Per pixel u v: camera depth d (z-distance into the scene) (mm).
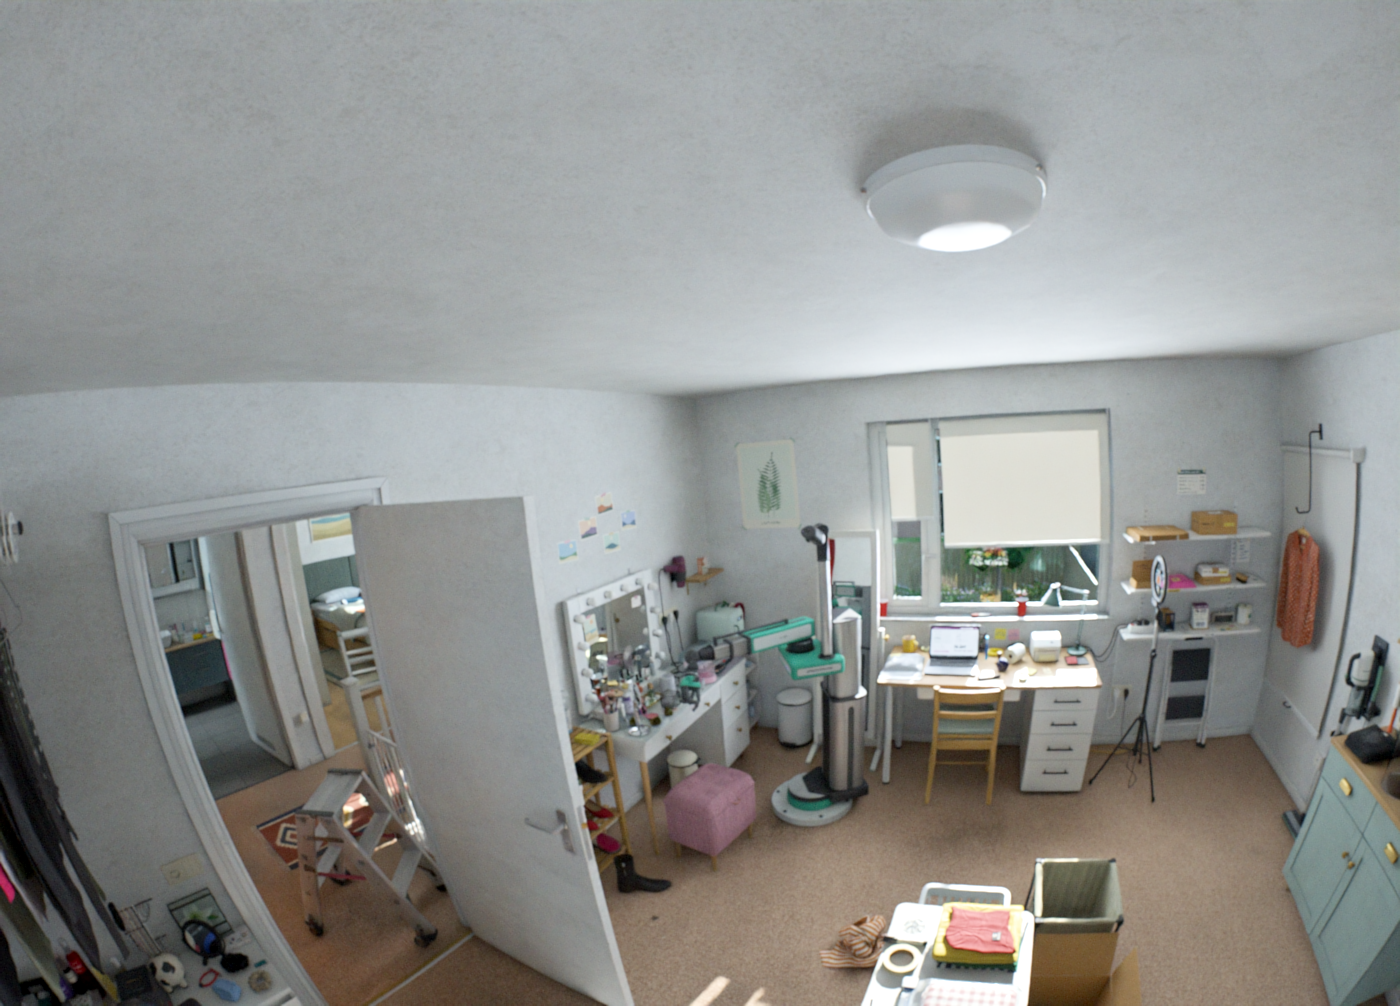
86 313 538
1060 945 1236
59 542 822
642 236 903
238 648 3401
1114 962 1278
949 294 1379
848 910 2071
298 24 252
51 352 591
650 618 3351
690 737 3434
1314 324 1182
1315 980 546
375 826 2063
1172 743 2591
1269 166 410
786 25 376
